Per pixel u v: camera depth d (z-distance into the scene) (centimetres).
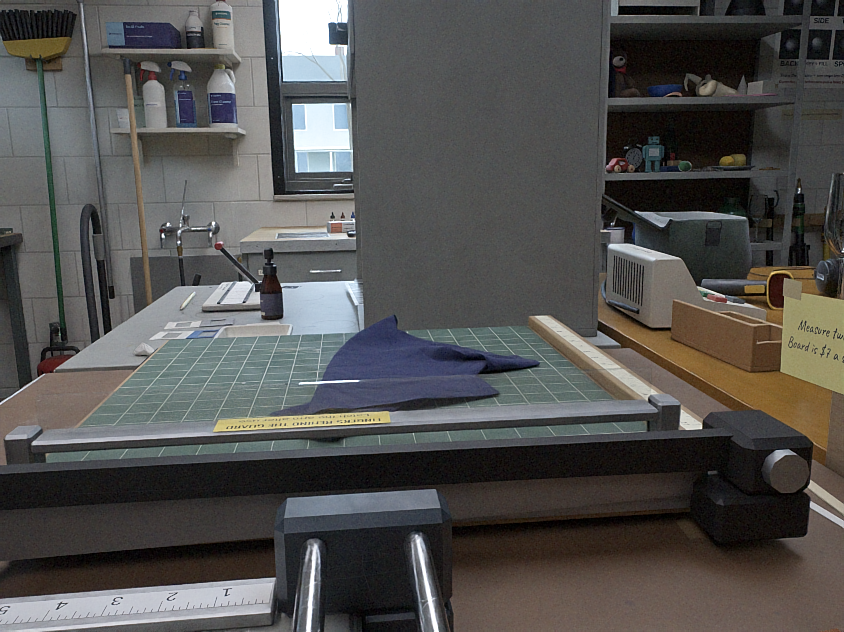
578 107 93.4
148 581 41.5
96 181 311.1
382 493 34.4
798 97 296.9
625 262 112.2
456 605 38.6
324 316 117.4
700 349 91.1
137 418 57.2
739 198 326.9
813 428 63.7
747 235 132.4
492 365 67.3
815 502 49.8
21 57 295.4
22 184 308.3
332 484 40.8
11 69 299.2
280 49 328.1
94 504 39.5
